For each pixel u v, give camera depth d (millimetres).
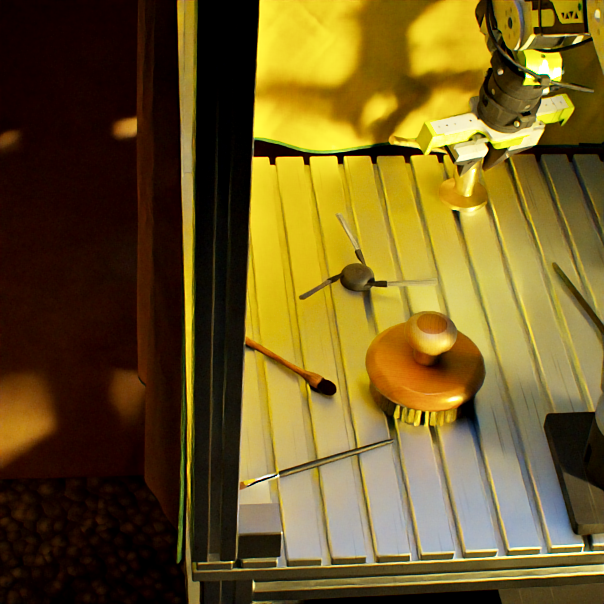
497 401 1502
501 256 1689
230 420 1210
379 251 1665
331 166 1776
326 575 1361
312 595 1396
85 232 2002
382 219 1707
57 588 2167
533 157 1813
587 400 1517
